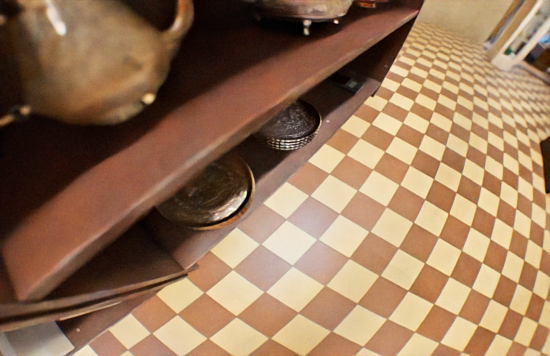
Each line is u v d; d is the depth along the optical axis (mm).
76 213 104
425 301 339
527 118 764
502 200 492
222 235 393
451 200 514
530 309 236
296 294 384
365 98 657
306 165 608
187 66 205
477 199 507
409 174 580
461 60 1125
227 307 363
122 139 143
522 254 361
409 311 329
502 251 384
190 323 330
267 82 183
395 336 290
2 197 104
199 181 429
